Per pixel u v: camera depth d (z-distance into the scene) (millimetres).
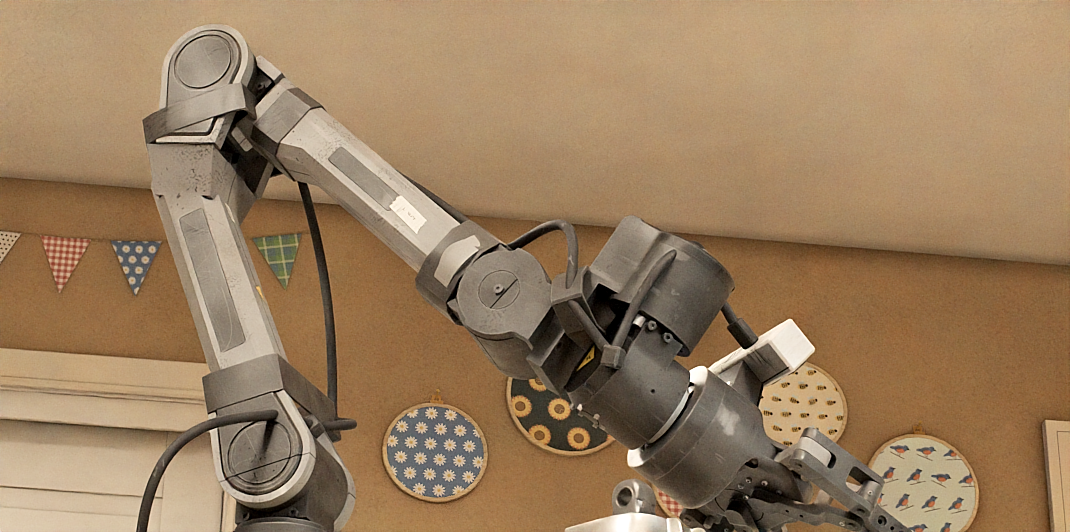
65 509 3829
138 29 3564
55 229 3973
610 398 1342
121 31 3569
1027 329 4204
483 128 3837
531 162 3941
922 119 3796
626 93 3730
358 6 3502
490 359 1413
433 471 3885
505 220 4125
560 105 3766
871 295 4181
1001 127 3816
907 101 3744
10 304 3898
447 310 1407
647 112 3784
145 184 4022
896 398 4098
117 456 3878
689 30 3556
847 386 4092
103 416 3841
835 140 3862
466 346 4005
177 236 1467
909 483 4020
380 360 3966
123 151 3915
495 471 3912
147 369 3872
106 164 3957
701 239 4174
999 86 3697
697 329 1362
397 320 4005
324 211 4074
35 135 3867
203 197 1476
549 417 3963
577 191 4034
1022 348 4185
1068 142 3859
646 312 1349
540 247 4113
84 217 3992
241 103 1478
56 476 3844
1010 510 4038
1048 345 4197
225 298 1437
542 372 1369
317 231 1528
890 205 4070
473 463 3903
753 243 4188
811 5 3489
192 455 3901
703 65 3649
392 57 3635
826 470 1331
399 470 3876
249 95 1492
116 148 3906
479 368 3990
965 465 4053
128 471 3869
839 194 4035
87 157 3935
